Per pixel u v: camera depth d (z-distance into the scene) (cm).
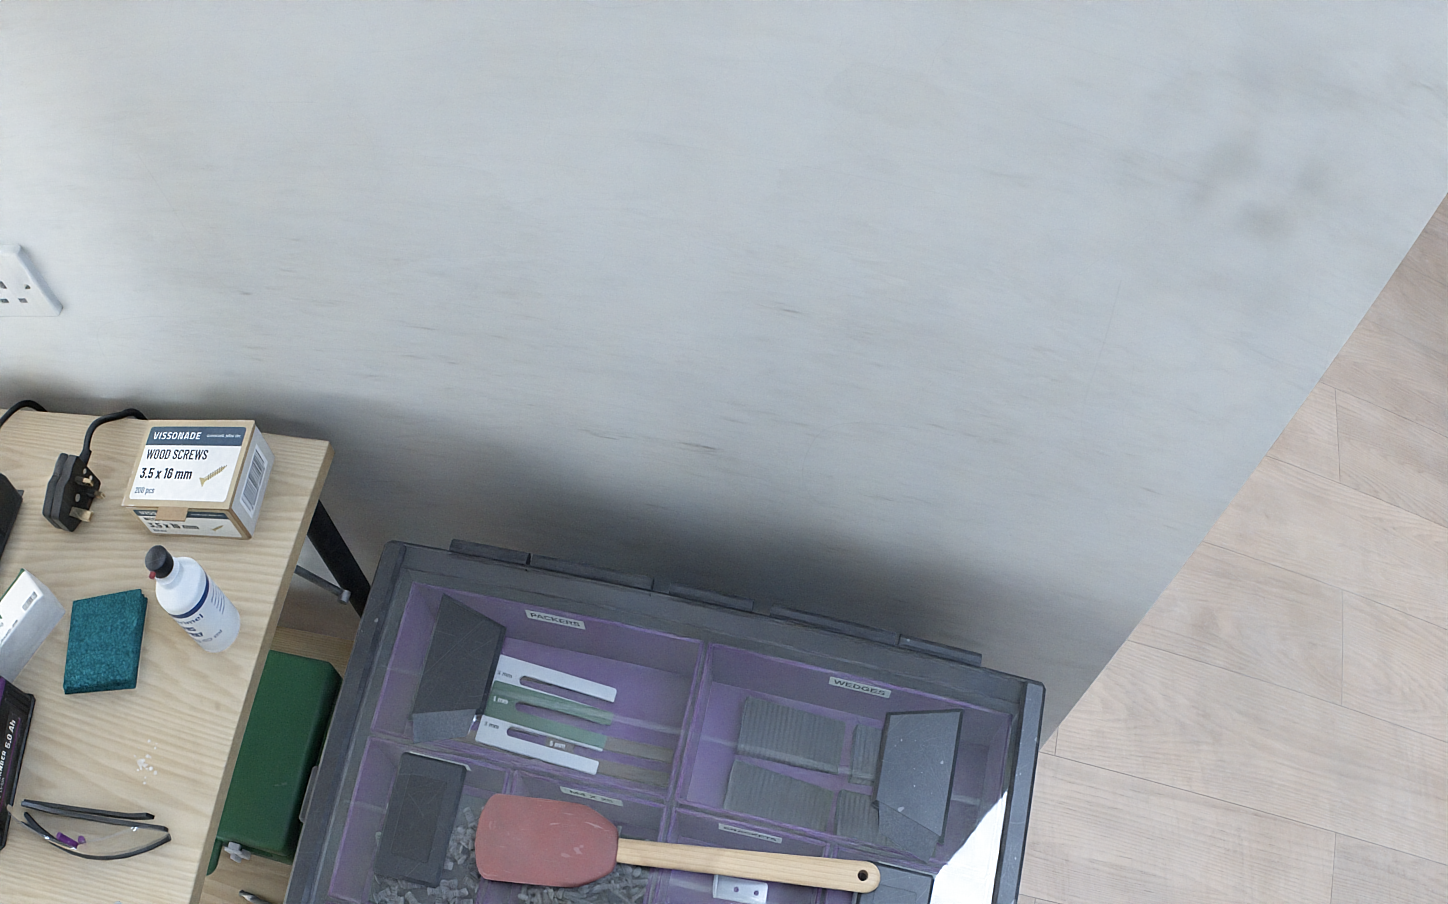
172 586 73.7
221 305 73.9
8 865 79.4
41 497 86.3
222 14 46.7
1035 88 44.1
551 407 80.7
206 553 84.6
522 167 56.9
